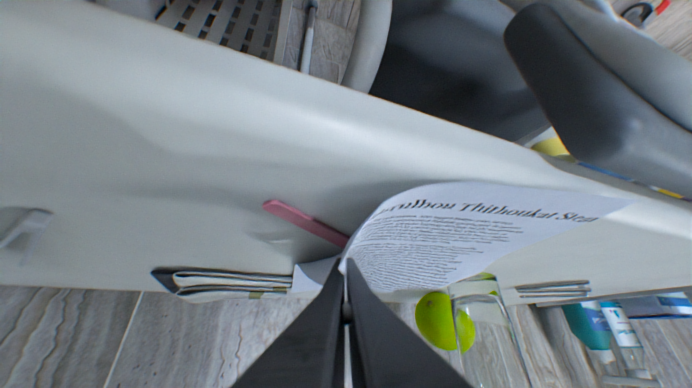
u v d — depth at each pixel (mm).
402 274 202
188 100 66
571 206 114
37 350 264
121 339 290
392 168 89
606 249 173
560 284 278
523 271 231
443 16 254
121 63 60
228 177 93
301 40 715
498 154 102
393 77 329
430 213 118
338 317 64
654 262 205
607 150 100
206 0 569
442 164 91
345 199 108
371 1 160
